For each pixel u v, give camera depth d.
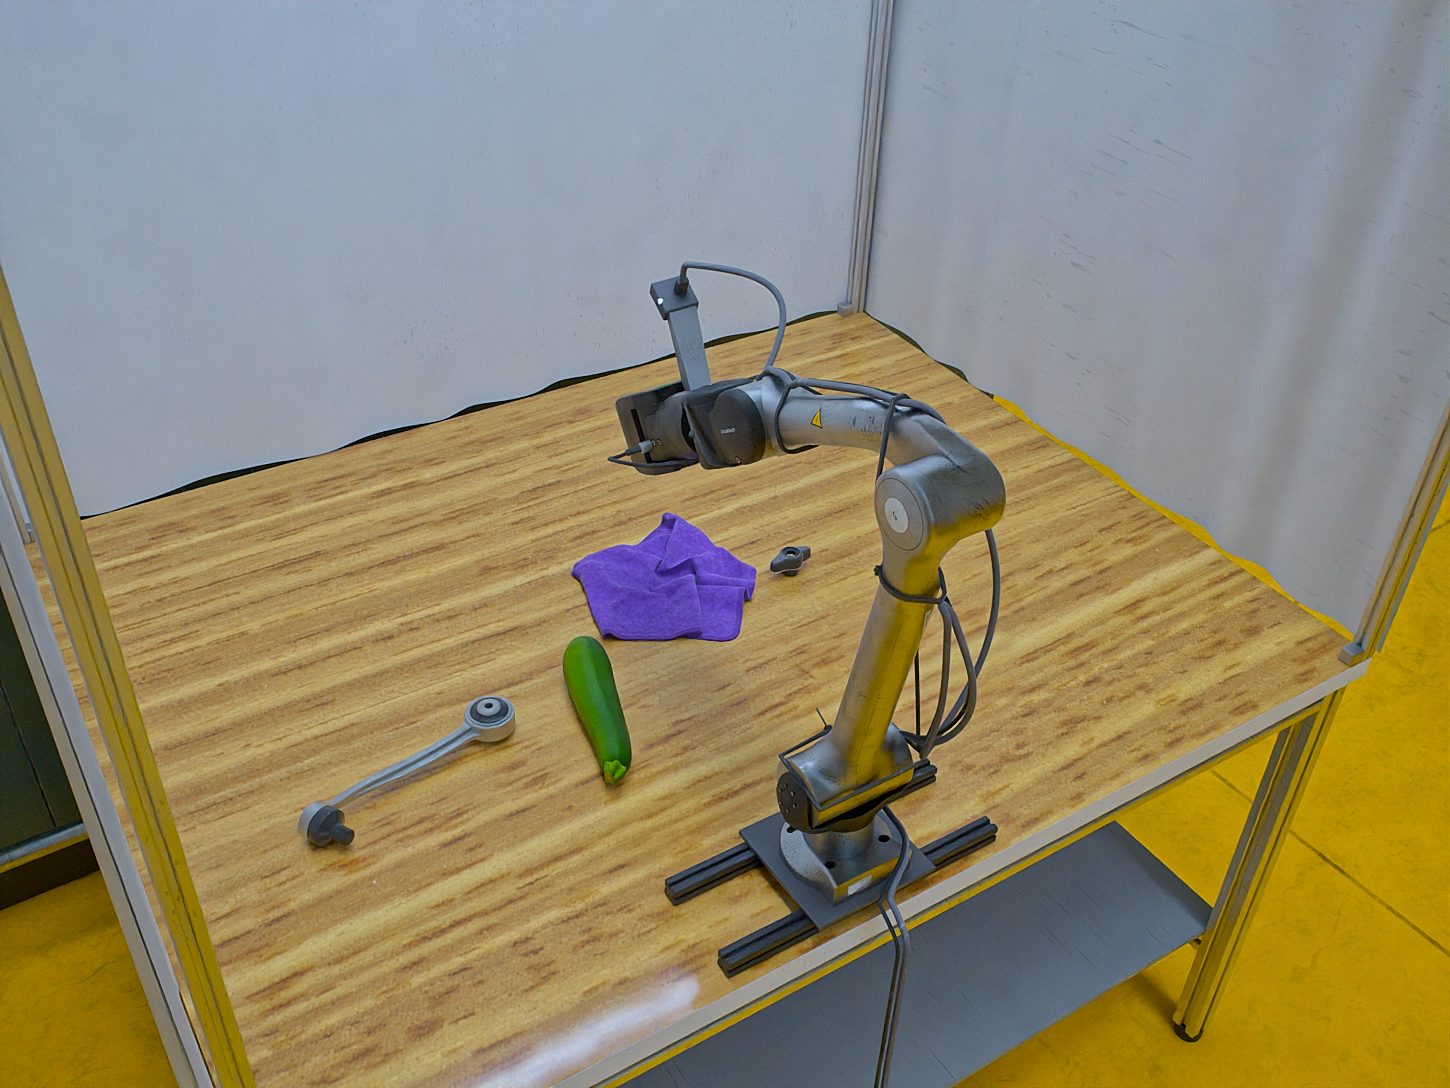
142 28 1.483
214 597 1.615
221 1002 0.869
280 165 1.635
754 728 1.470
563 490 1.814
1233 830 2.374
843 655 1.569
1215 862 2.316
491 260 1.860
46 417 0.614
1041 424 1.978
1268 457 1.656
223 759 1.409
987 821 1.350
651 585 1.647
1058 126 1.783
